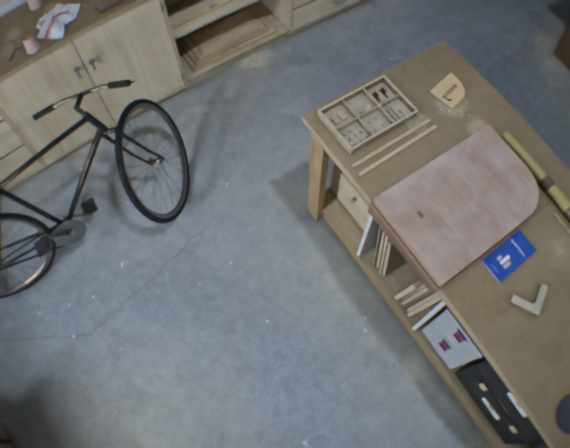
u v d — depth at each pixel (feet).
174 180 9.464
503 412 6.337
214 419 7.611
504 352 5.088
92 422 7.580
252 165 9.551
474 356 6.311
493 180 5.809
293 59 10.652
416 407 7.587
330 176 9.406
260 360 8.009
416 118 6.401
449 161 5.933
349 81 10.356
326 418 7.577
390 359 7.945
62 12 7.504
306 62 10.606
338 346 8.070
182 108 10.178
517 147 5.999
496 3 11.436
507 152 5.973
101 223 9.126
